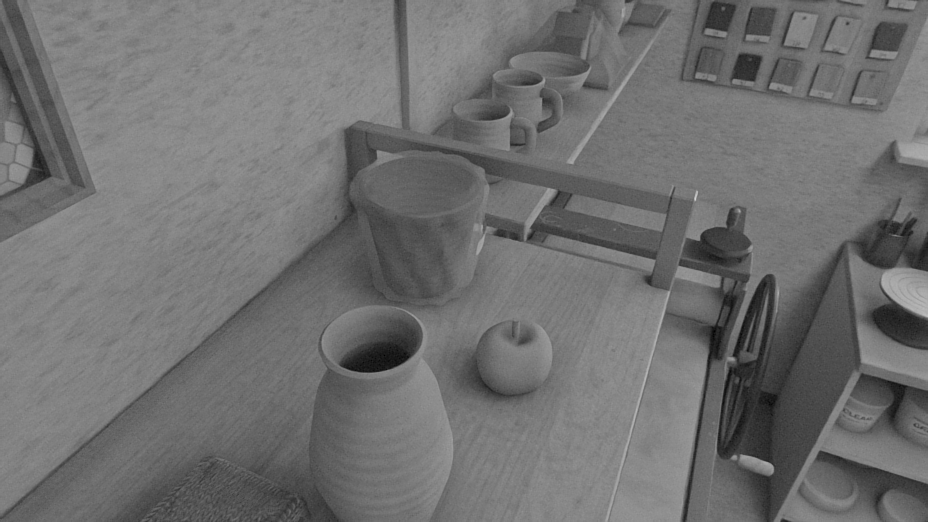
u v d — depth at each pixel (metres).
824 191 1.937
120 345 0.546
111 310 0.527
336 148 0.784
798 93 1.810
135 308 0.551
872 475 2.056
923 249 1.808
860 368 1.536
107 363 0.537
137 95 0.498
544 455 0.527
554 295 0.705
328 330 0.387
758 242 2.108
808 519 1.919
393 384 0.369
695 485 1.152
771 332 1.286
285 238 0.732
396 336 0.408
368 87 0.818
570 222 1.456
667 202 0.662
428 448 0.399
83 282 0.496
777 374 2.350
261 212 0.679
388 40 0.835
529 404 0.573
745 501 2.087
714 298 1.397
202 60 0.551
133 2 0.475
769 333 1.284
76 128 0.458
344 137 0.795
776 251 2.100
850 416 1.781
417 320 0.395
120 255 0.522
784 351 2.287
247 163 0.638
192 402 0.563
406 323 0.401
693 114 1.972
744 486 2.135
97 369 0.529
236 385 0.581
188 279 0.602
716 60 1.841
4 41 0.385
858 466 2.084
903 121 1.754
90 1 0.444
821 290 2.109
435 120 1.039
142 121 0.509
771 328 1.290
